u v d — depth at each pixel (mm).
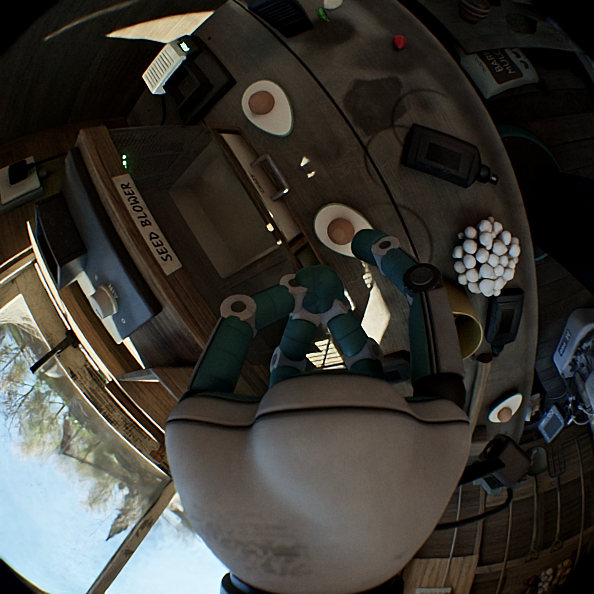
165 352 216
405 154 263
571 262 344
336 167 310
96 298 170
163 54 208
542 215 482
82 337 262
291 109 258
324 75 234
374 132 262
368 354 127
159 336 203
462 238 261
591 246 248
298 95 264
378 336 435
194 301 185
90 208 135
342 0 134
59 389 253
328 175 321
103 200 141
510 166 200
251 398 64
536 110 412
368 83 222
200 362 92
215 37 221
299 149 313
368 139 271
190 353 194
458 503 1300
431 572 818
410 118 231
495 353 327
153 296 168
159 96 317
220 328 103
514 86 392
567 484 584
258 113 263
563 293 770
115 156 143
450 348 69
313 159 315
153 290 169
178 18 182
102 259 160
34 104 129
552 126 401
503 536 716
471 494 1291
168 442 53
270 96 244
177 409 58
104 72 212
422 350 74
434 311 80
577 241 308
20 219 196
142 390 253
